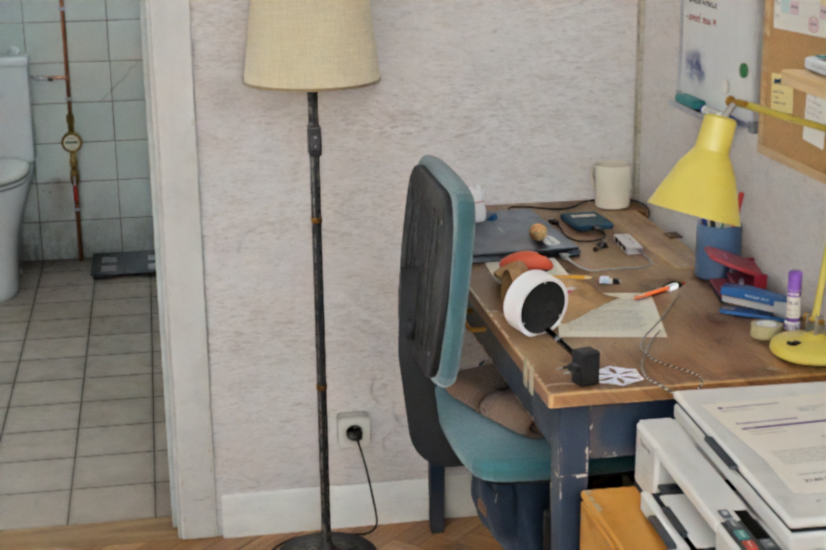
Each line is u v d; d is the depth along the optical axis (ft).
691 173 6.468
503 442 8.200
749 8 8.337
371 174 10.249
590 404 6.774
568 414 6.877
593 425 6.934
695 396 6.622
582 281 8.270
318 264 9.725
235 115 9.969
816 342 7.131
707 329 7.613
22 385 13.894
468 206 7.666
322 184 10.207
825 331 7.694
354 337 10.555
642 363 7.084
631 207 10.256
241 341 10.413
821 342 7.131
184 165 9.947
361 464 10.835
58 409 13.275
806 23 7.595
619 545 6.261
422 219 8.307
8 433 12.732
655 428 6.603
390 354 10.640
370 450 10.817
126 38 17.680
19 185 16.193
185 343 10.289
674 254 9.036
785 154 7.953
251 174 10.099
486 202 10.455
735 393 6.653
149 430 12.760
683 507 6.218
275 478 10.744
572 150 10.463
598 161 10.520
